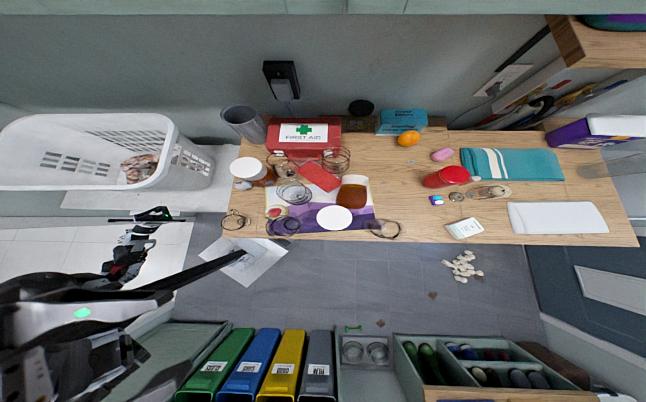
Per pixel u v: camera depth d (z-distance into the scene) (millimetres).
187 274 600
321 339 1198
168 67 464
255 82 510
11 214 656
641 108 592
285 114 668
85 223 847
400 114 562
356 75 478
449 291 1362
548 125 639
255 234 547
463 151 601
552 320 1233
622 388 942
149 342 1074
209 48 408
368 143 629
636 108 593
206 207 713
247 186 556
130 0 157
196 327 1218
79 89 554
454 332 1288
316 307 1346
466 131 637
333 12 163
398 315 1323
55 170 592
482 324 1300
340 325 1310
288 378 903
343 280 1394
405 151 618
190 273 612
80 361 188
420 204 565
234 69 466
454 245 1455
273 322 1321
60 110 672
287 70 427
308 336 1294
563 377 946
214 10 163
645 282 879
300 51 411
